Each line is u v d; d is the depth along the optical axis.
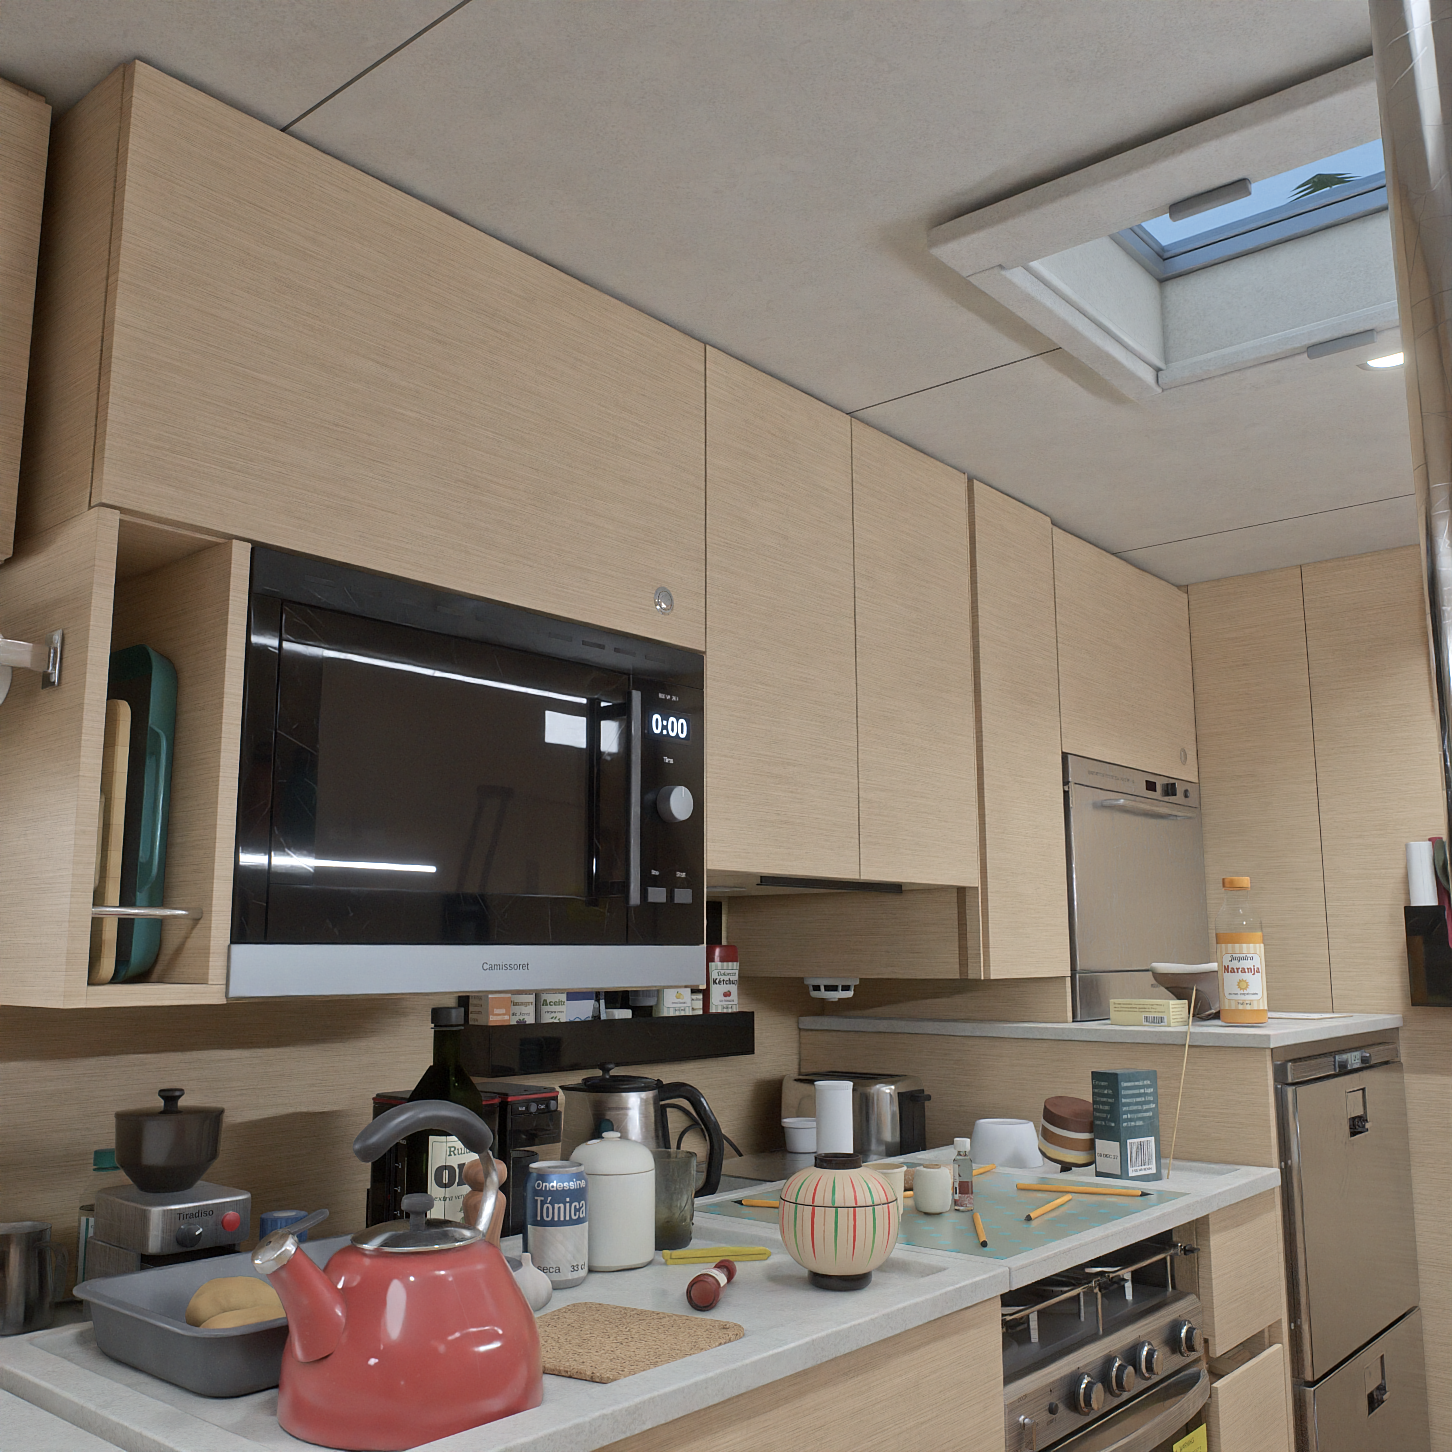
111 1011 1.575
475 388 1.424
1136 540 2.584
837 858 1.826
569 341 1.539
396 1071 1.863
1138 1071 1.959
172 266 1.173
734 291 1.606
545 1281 1.265
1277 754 2.731
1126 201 1.341
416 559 1.342
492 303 1.455
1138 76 1.208
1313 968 2.637
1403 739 2.581
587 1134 1.795
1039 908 2.242
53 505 1.160
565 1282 1.333
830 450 1.917
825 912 2.284
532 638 1.446
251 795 1.176
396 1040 1.869
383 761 1.296
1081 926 2.338
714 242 1.494
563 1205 1.341
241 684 1.183
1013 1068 2.252
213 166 1.214
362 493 1.301
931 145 1.313
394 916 1.275
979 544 2.218
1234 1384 1.780
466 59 1.184
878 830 1.907
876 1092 2.224
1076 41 1.161
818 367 1.816
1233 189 1.310
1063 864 2.324
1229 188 1.312
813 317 1.672
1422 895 2.469
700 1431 1.017
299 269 1.273
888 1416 1.197
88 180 1.197
